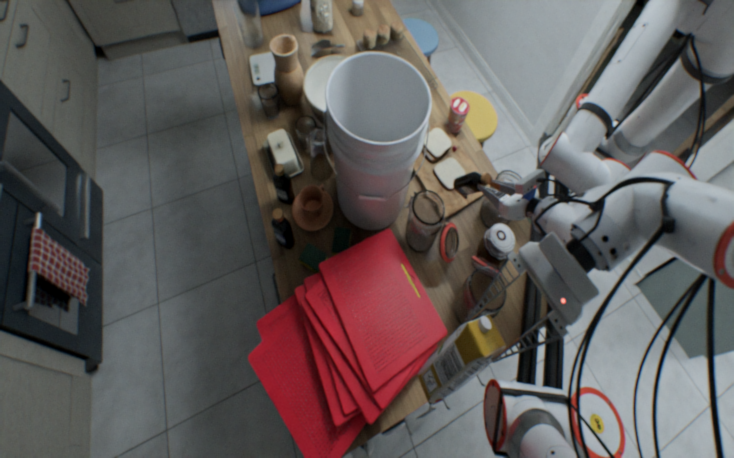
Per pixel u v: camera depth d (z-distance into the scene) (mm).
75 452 1329
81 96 2124
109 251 1927
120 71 2605
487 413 698
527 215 804
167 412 1586
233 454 1532
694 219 342
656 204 390
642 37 675
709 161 1576
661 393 1819
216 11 1535
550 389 670
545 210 501
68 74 2028
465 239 1085
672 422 1755
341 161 870
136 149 2275
